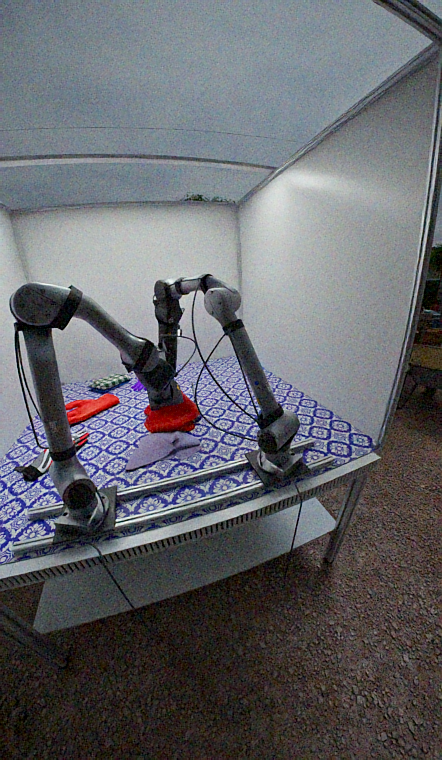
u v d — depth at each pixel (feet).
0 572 1.235
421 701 1.694
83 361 4.331
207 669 2.142
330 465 2.015
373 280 1.946
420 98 1.175
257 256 3.870
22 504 1.735
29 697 1.877
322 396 2.999
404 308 1.728
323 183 2.171
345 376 2.543
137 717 1.793
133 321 4.369
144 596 2.297
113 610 2.159
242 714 1.792
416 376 6.416
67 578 2.449
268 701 1.865
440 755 1.373
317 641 2.284
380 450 2.177
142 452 2.336
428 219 1.340
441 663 1.912
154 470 2.117
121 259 3.886
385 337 1.960
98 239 3.642
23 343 3.184
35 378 1.150
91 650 2.295
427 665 1.925
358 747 1.513
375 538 3.362
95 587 2.371
